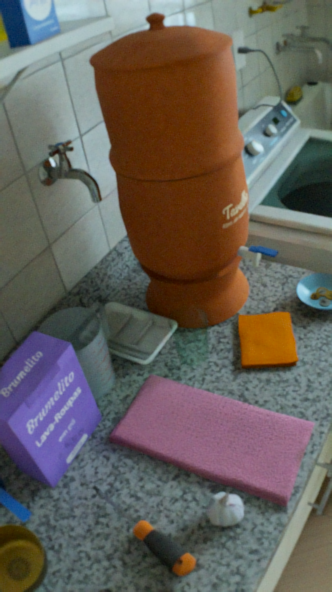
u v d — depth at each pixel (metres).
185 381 0.842
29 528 0.663
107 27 0.523
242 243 0.862
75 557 0.620
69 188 0.895
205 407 0.782
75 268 0.970
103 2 0.824
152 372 0.869
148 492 0.689
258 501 0.650
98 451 0.756
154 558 0.607
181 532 0.632
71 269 0.960
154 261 0.846
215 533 0.623
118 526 0.652
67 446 0.725
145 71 0.619
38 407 0.642
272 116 1.404
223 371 0.846
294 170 1.342
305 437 0.706
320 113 1.938
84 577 0.596
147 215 0.779
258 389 0.804
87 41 0.822
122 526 0.651
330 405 0.754
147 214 0.778
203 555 0.601
